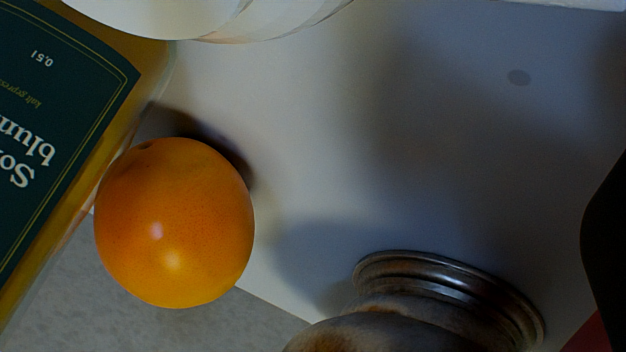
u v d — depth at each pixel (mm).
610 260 78
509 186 266
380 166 288
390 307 319
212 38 130
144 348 531
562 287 308
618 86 210
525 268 307
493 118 240
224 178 301
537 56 212
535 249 292
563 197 259
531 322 333
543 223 276
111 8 122
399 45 230
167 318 543
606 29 196
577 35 201
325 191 319
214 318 551
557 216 270
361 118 268
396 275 336
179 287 295
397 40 229
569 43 204
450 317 312
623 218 76
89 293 537
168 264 288
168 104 311
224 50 266
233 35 126
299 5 116
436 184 283
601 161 237
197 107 304
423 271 327
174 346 536
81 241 550
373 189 303
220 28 116
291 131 292
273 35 127
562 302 317
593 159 238
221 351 543
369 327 301
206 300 309
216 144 323
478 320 316
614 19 192
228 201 297
